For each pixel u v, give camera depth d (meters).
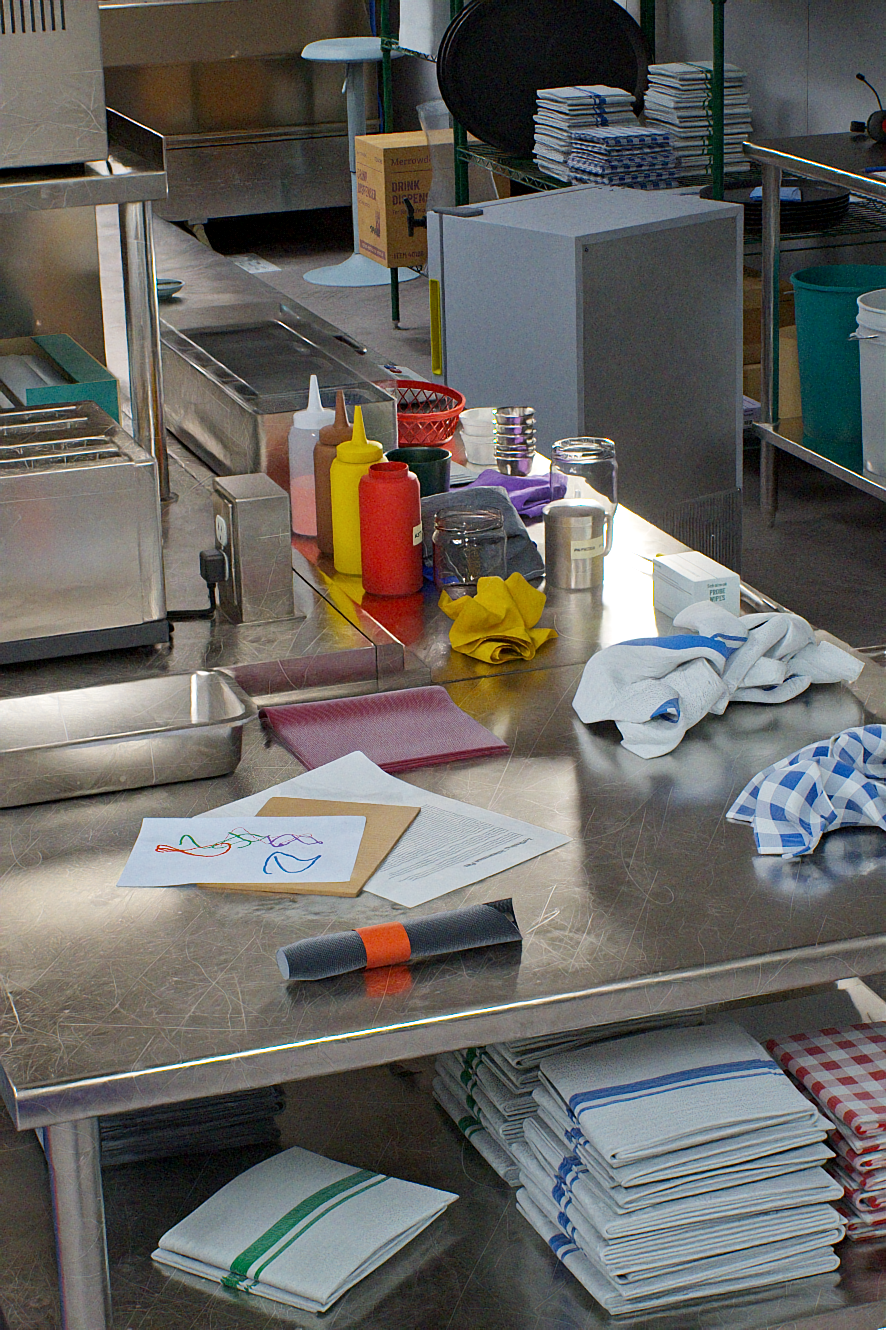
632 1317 2.487
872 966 2.368
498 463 3.796
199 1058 2.189
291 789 2.715
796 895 2.445
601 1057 2.599
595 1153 2.486
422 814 2.650
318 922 2.422
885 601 6.070
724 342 5.899
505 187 8.526
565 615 3.217
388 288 9.530
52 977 2.333
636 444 5.796
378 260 8.552
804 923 2.389
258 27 9.757
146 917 2.444
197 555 3.316
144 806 2.693
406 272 9.713
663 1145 2.449
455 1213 2.668
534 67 7.762
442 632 3.172
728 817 2.621
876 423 6.054
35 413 3.132
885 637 5.839
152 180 3.403
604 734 2.842
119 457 2.921
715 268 5.832
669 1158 2.461
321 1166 2.717
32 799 2.697
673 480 5.892
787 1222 2.509
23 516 2.880
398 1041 2.238
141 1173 2.760
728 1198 2.477
